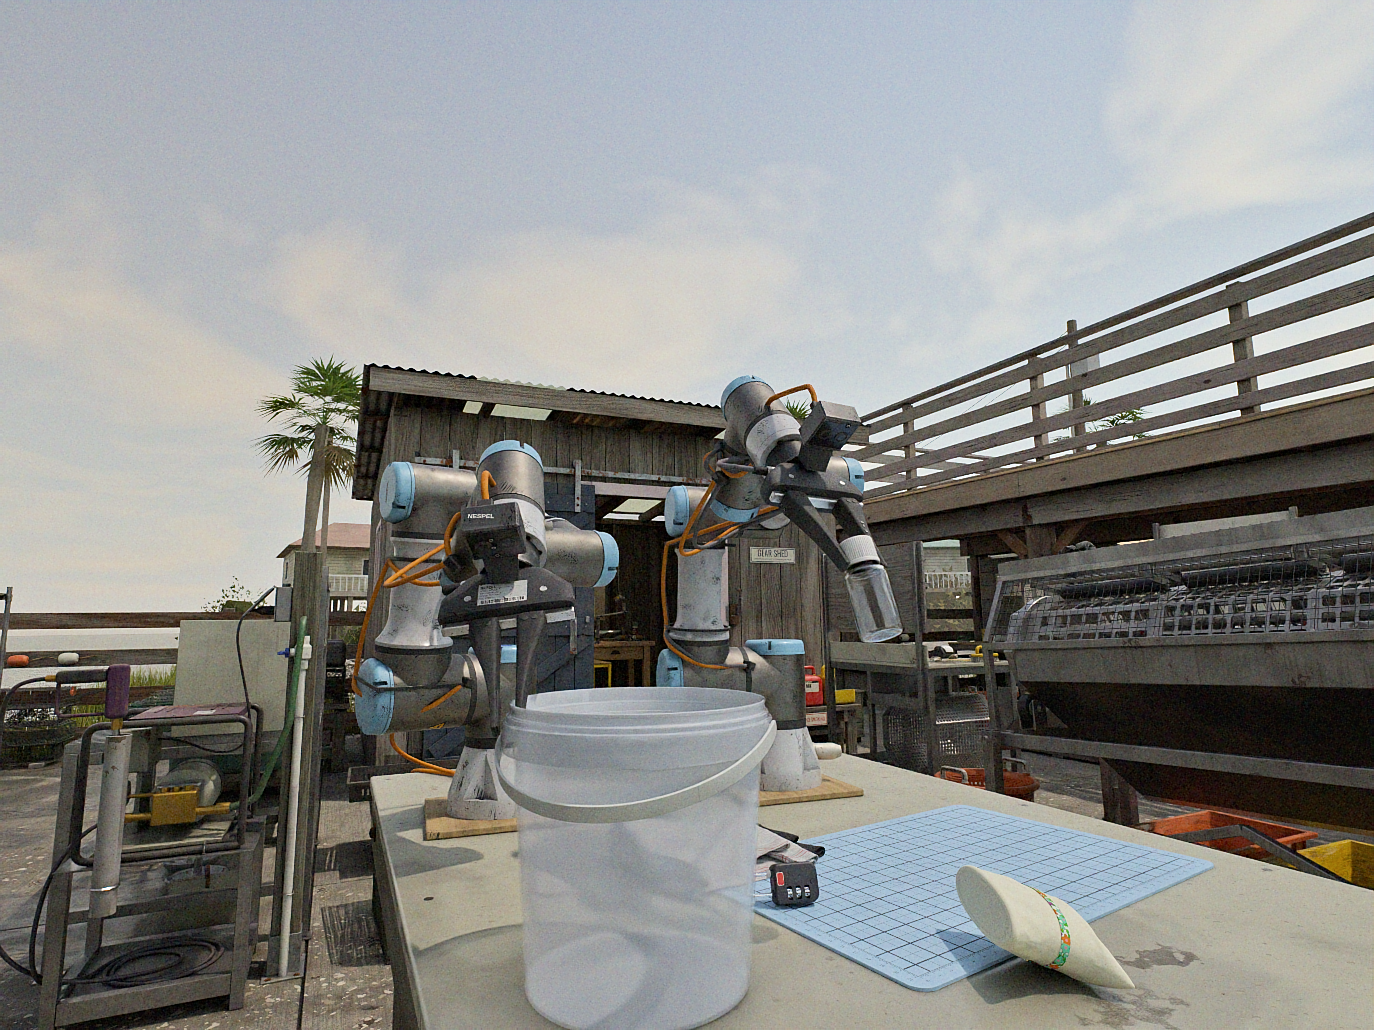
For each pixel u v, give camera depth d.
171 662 6.709
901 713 4.267
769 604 6.065
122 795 2.073
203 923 2.737
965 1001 0.487
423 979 0.524
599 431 5.647
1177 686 2.388
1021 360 7.032
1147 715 2.613
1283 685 2.114
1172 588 2.710
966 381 7.635
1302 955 0.547
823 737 6.107
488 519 0.555
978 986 0.506
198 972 2.225
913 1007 0.480
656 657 8.643
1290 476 5.128
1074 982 0.510
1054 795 4.642
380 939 2.612
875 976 0.522
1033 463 6.743
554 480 5.448
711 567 1.073
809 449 0.722
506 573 0.592
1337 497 6.765
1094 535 8.931
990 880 0.545
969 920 0.610
